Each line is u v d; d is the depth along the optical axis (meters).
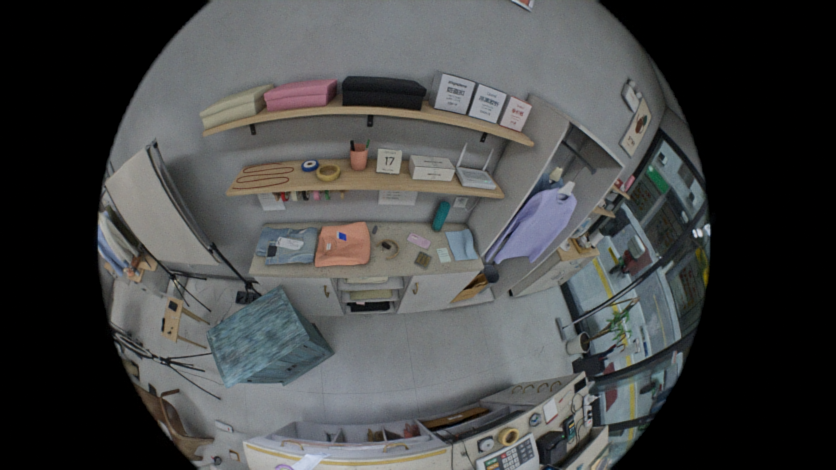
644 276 0.960
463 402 1.350
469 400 1.363
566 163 1.015
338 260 1.017
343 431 0.998
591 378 1.351
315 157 0.851
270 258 0.953
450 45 0.504
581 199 0.969
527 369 1.568
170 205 0.474
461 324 1.842
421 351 1.630
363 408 1.231
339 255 1.028
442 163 0.855
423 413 1.265
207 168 0.687
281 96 0.444
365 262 1.046
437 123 0.802
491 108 0.626
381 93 0.509
